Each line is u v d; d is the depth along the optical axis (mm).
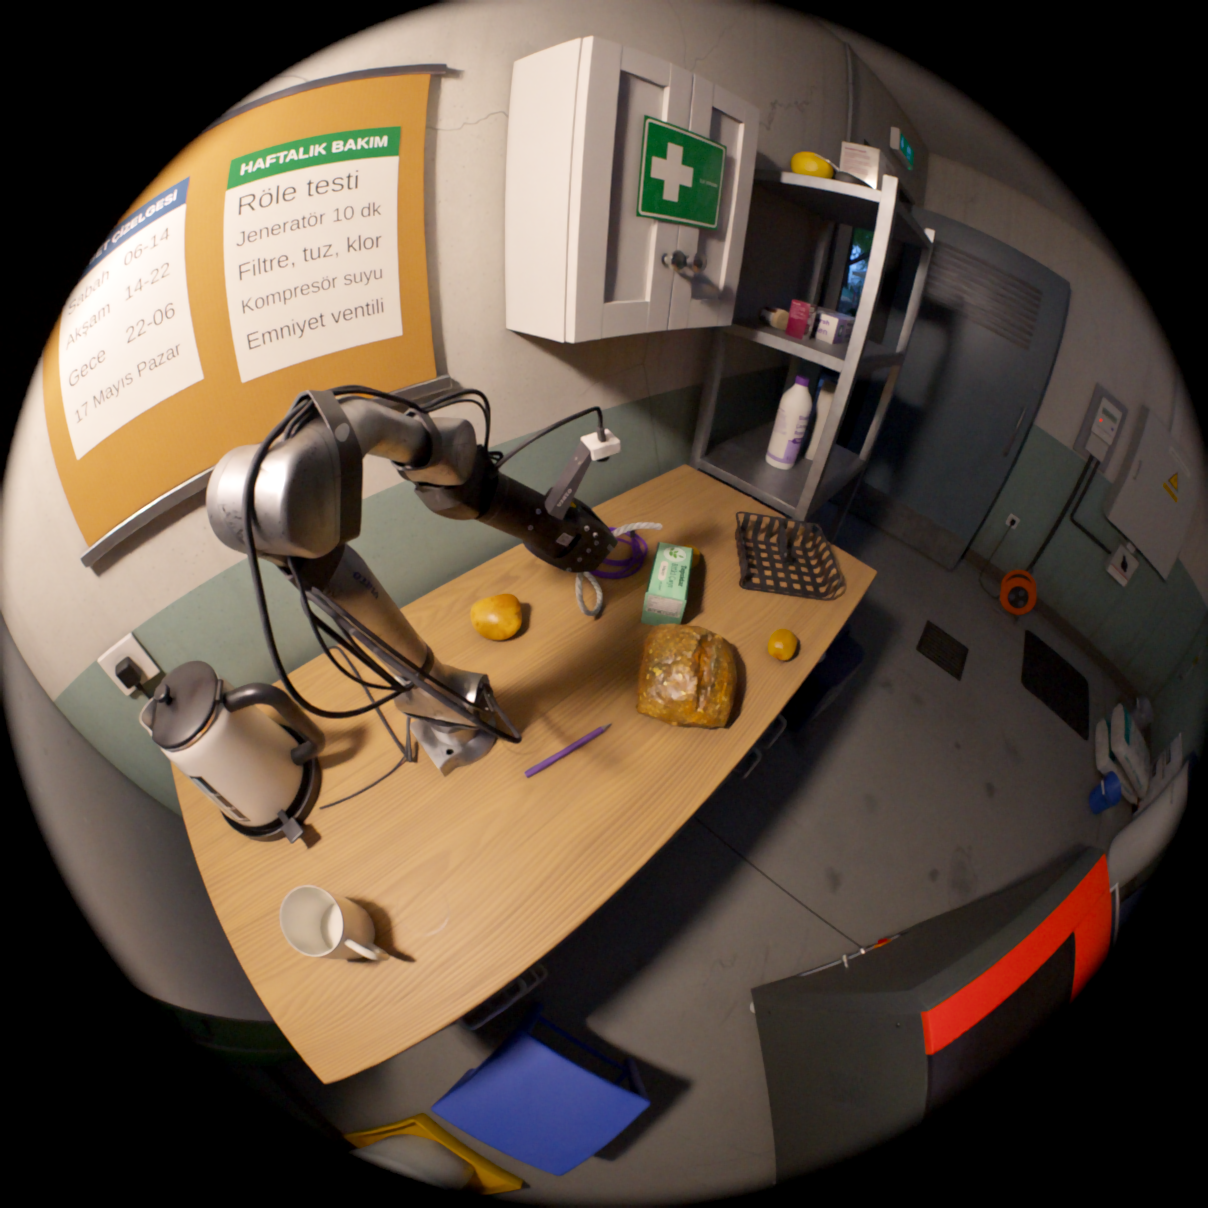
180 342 278
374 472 594
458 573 836
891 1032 366
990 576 2399
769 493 1065
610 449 496
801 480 1135
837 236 1066
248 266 290
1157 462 961
